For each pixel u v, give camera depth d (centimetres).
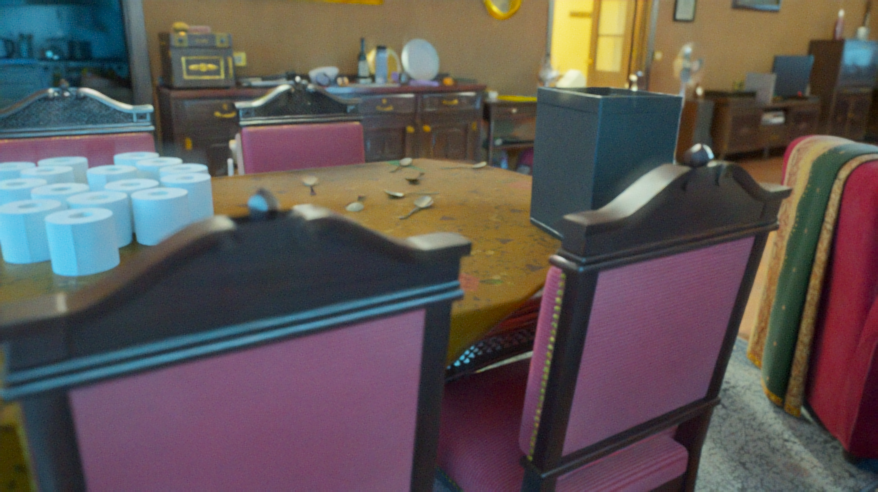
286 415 67.7
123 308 54.0
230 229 55.7
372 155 437.9
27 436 56.8
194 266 55.9
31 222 121.0
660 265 92.3
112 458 59.1
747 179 94.2
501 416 124.0
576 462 99.6
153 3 385.1
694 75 664.9
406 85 438.5
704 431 120.5
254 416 65.5
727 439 203.9
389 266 67.3
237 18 412.6
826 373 200.2
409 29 479.0
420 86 439.5
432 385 77.6
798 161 221.4
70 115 186.3
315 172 209.8
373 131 434.0
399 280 68.7
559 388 90.4
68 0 755.8
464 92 463.4
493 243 140.6
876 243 172.7
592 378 94.3
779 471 189.1
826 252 195.3
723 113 646.8
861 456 185.0
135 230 142.5
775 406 223.2
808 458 195.4
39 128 181.7
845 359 188.0
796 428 210.6
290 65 439.0
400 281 68.9
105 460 58.8
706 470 188.9
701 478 185.3
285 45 433.5
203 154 378.9
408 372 75.1
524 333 125.1
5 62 689.7
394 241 65.6
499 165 548.9
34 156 179.4
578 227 80.1
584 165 131.0
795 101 714.7
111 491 60.4
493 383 136.2
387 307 68.5
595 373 94.2
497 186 195.7
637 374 100.2
